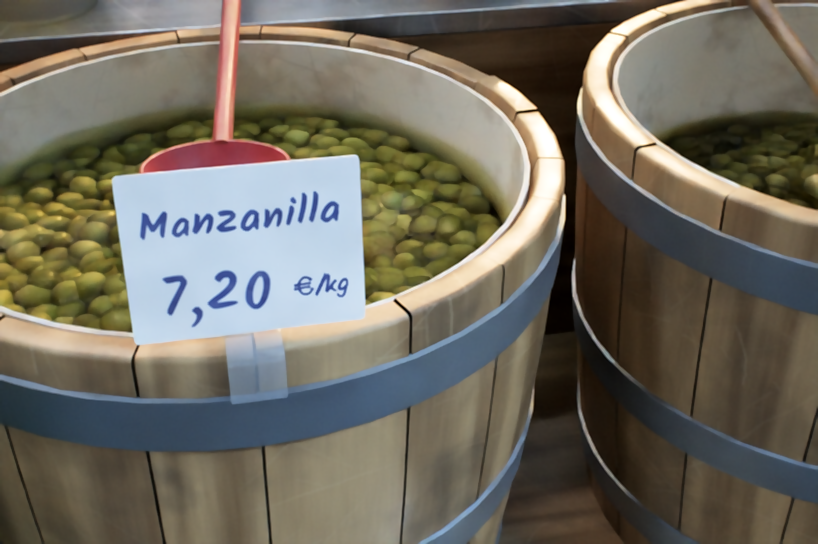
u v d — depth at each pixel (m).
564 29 0.930
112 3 0.904
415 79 0.792
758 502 0.725
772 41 0.917
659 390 0.735
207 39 0.822
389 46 0.806
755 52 0.919
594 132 0.729
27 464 0.553
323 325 0.516
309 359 0.509
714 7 0.892
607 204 0.719
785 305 0.629
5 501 0.587
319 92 0.836
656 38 0.856
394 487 0.583
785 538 0.733
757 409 0.681
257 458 0.533
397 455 0.570
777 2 0.906
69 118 0.790
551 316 1.093
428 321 0.533
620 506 0.844
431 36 0.908
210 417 0.512
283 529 0.567
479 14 0.906
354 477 0.563
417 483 0.594
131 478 0.539
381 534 0.601
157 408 0.507
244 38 0.825
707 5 0.889
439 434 0.584
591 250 0.768
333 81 0.828
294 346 0.504
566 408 1.008
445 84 0.772
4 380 0.518
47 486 0.558
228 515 0.554
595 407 0.834
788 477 0.696
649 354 0.728
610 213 0.722
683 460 0.748
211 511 0.550
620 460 0.818
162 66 0.815
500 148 0.728
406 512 0.602
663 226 0.668
